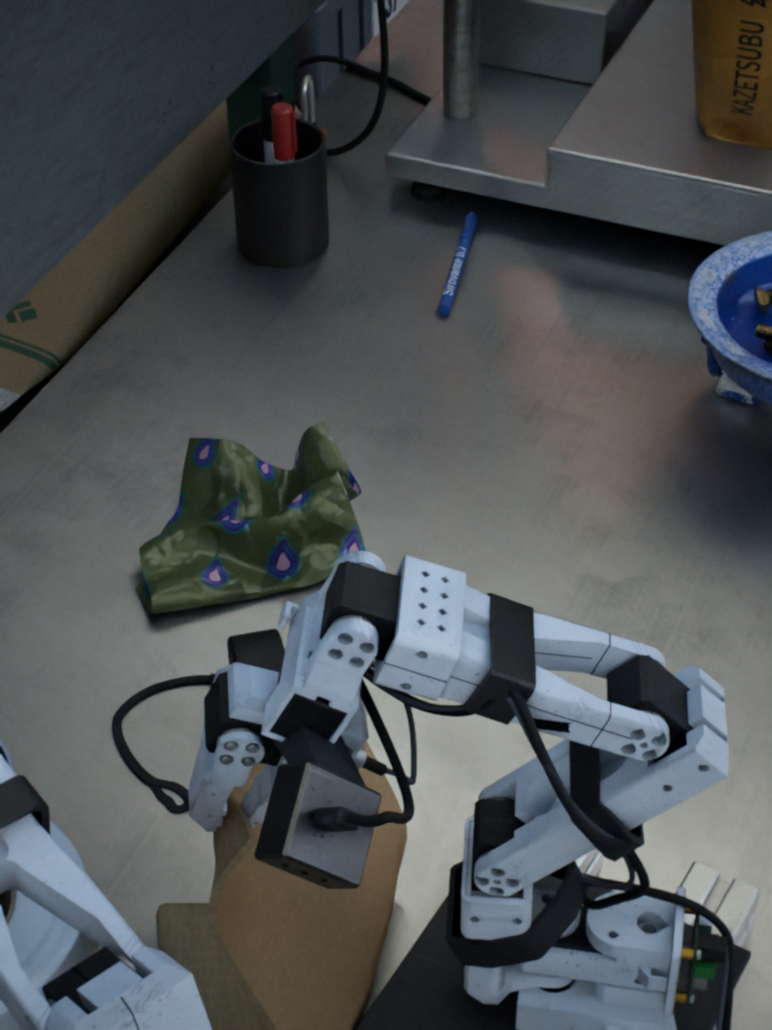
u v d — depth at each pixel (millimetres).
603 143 1558
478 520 1332
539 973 932
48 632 1252
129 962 714
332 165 1714
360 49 2321
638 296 1544
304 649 803
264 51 1695
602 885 902
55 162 1407
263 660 1141
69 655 1235
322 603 824
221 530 1280
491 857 867
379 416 1426
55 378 1470
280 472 1360
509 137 1660
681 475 1367
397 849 1052
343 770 792
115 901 1081
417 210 1652
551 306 1535
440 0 1971
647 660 821
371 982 986
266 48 1697
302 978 919
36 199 1395
